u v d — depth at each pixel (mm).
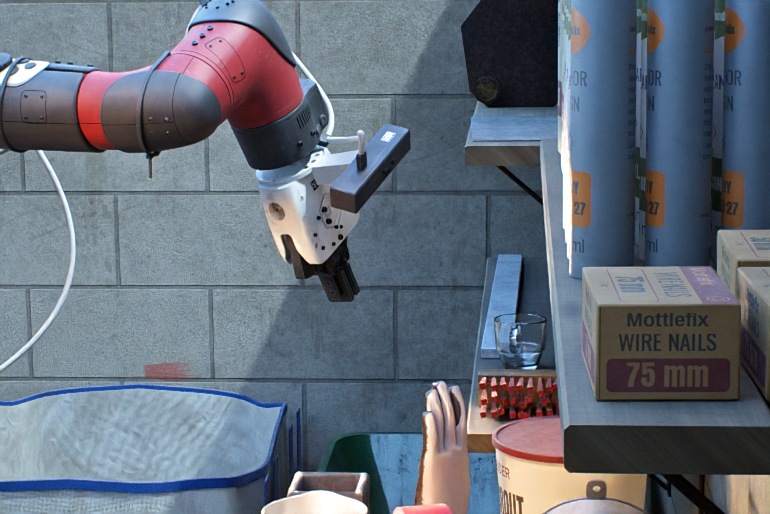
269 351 4268
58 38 4186
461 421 2254
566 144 1596
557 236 1648
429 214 4191
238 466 4255
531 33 3111
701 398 1073
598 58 1412
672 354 1069
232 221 4225
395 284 4222
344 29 4137
